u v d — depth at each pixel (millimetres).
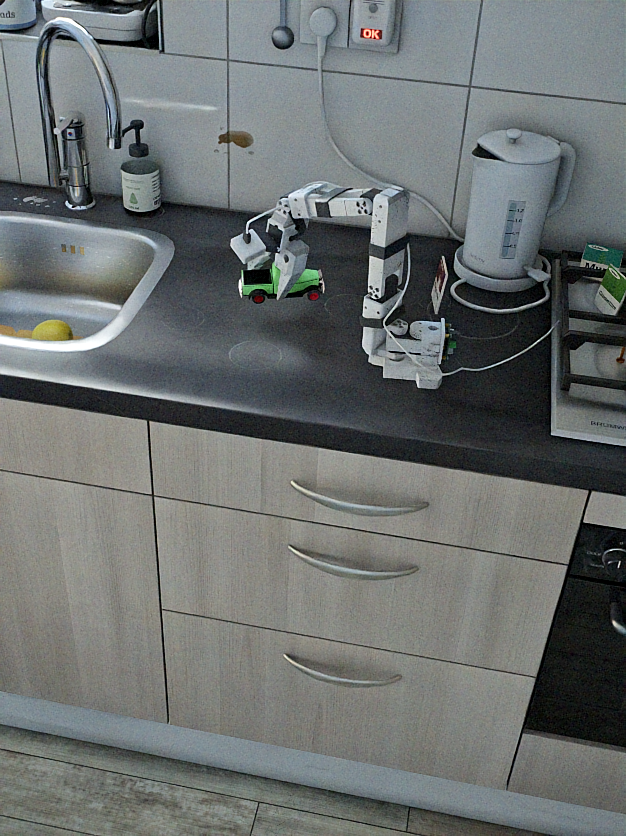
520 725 1595
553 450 1283
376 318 1352
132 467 1424
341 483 1367
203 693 1705
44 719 1943
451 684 1568
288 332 1481
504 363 1441
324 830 1837
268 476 1385
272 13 1584
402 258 1340
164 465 1410
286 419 1312
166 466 1411
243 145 1724
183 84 1681
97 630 1659
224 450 1372
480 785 1708
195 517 1459
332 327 1498
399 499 1364
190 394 1344
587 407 1349
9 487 1497
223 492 1419
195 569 1525
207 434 1361
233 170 1757
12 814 1833
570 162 1587
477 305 1570
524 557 1386
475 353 1459
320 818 1856
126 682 1729
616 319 1495
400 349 1372
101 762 1928
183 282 1585
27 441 1434
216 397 1341
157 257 1644
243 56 1634
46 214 1755
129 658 1687
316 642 1571
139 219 1756
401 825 1852
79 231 1725
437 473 1324
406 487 1349
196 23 1617
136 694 1744
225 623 1586
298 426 1315
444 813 1876
